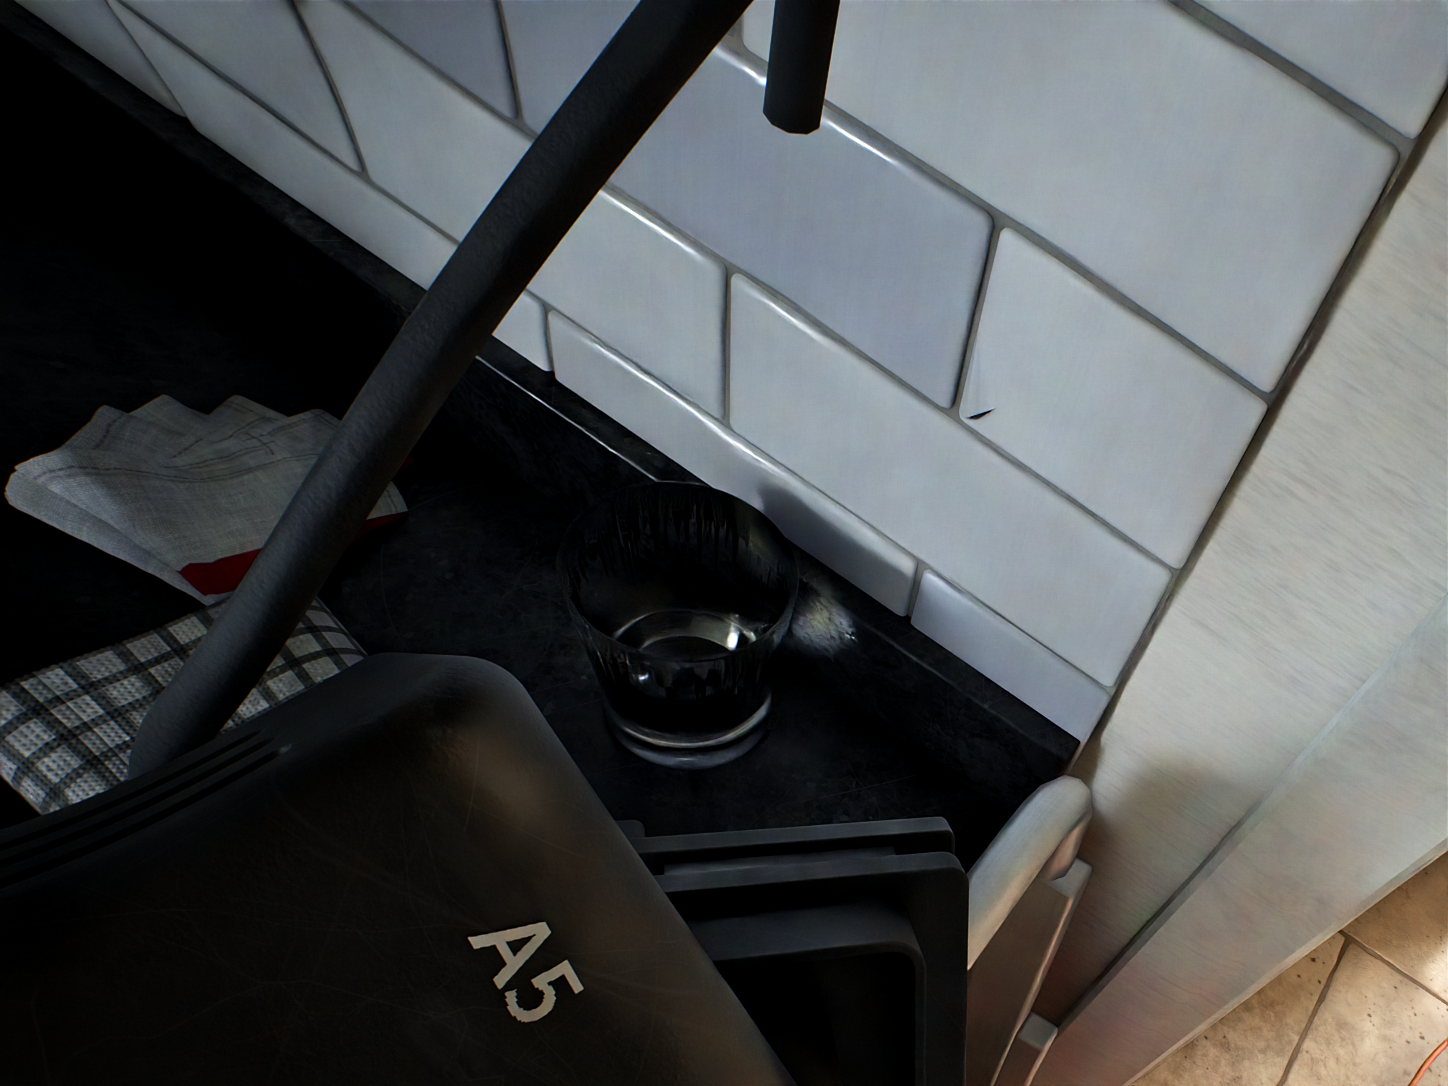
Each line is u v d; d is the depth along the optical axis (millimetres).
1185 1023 629
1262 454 345
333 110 440
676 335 432
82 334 509
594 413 492
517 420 508
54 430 483
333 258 489
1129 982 616
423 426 86
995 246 334
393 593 496
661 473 488
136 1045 51
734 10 76
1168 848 531
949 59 295
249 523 465
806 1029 173
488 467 542
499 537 526
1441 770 380
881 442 417
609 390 480
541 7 349
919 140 318
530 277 83
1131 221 303
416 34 385
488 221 79
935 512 430
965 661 491
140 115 491
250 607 90
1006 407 374
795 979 185
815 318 391
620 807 483
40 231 528
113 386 501
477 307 81
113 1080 50
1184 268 305
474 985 61
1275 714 425
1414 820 410
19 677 432
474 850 61
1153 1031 657
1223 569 386
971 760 522
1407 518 335
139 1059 51
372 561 500
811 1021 178
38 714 390
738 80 332
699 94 343
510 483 542
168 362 515
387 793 57
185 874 52
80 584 455
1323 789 415
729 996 78
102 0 470
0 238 520
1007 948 585
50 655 438
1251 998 1567
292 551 88
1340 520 348
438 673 63
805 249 368
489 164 414
